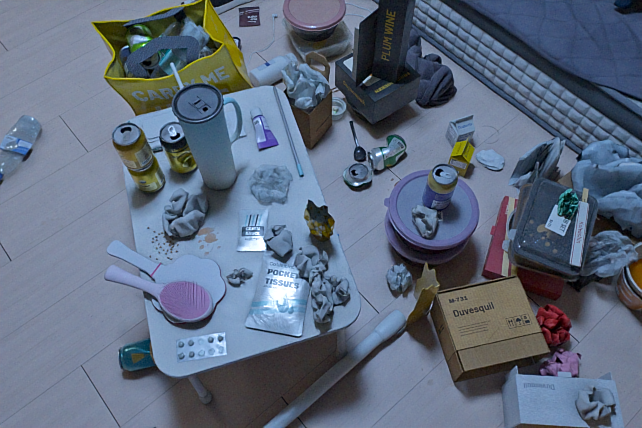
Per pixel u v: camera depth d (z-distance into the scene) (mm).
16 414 1273
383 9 1352
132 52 1330
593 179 1397
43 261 1465
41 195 1568
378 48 1463
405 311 1385
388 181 1578
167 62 1332
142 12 1939
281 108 1357
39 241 1495
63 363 1330
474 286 1316
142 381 1307
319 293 1048
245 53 1835
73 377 1313
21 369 1324
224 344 1074
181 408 1275
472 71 1760
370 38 1417
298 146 1309
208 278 1132
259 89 1399
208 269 1142
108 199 1559
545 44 1481
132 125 1120
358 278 1431
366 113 1591
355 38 1385
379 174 1590
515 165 1600
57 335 1365
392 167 1601
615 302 1390
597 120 1493
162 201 1237
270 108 1367
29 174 1604
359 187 1554
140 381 1307
